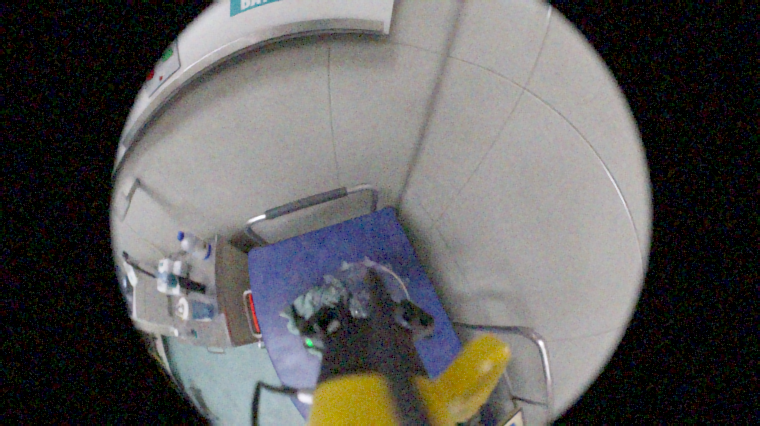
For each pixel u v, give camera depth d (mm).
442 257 674
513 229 317
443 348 329
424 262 857
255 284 363
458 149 419
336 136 421
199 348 411
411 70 310
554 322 177
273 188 464
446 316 386
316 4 82
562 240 185
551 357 139
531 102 166
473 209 439
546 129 164
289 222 655
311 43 175
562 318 156
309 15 100
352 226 516
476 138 345
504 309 365
